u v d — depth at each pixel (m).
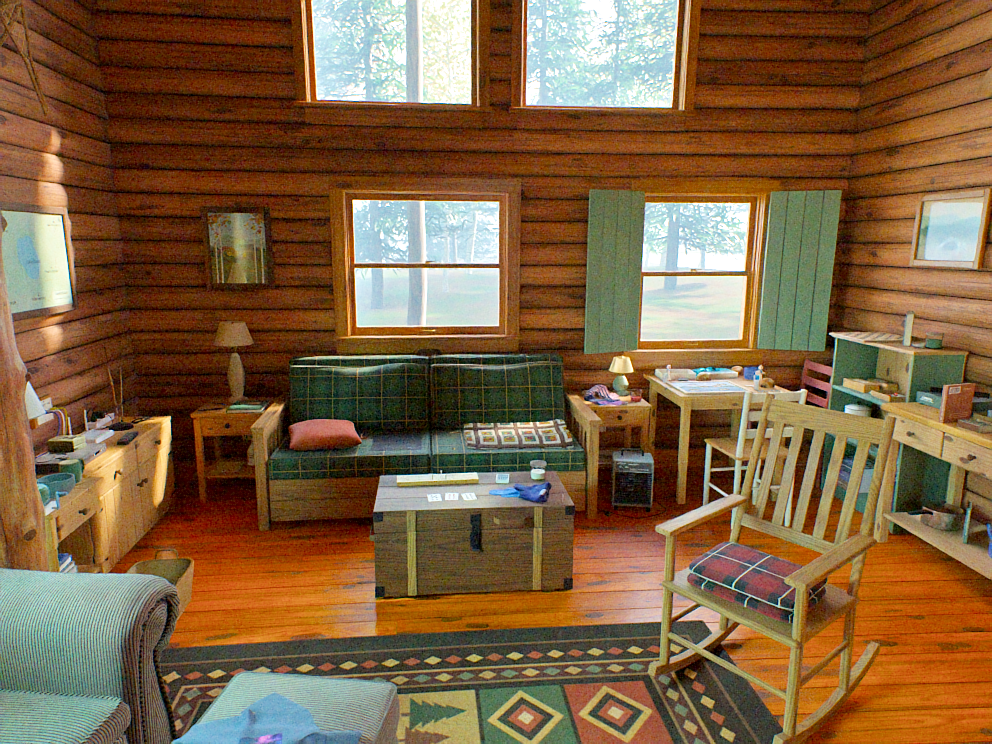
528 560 3.337
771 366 5.237
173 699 2.603
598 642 2.959
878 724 2.507
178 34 4.397
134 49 4.394
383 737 1.891
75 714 1.953
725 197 5.010
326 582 3.480
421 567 3.291
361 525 4.167
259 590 3.404
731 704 2.582
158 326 4.731
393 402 4.601
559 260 4.901
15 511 2.444
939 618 3.207
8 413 2.399
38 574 2.208
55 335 3.791
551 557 3.345
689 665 2.809
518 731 2.429
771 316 5.020
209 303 4.734
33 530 2.496
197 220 4.628
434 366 4.712
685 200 4.986
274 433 4.358
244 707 1.927
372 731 1.861
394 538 3.249
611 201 4.679
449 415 4.644
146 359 4.771
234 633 3.039
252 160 4.574
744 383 4.748
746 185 4.895
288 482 4.066
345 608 3.237
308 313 4.812
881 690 2.692
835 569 2.287
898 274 4.506
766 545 3.930
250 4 4.398
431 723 2.467
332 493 4.105
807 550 3.874
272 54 4.471
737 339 5.192
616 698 2.605
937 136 4.194
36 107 3.676
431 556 3.285
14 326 3.447
